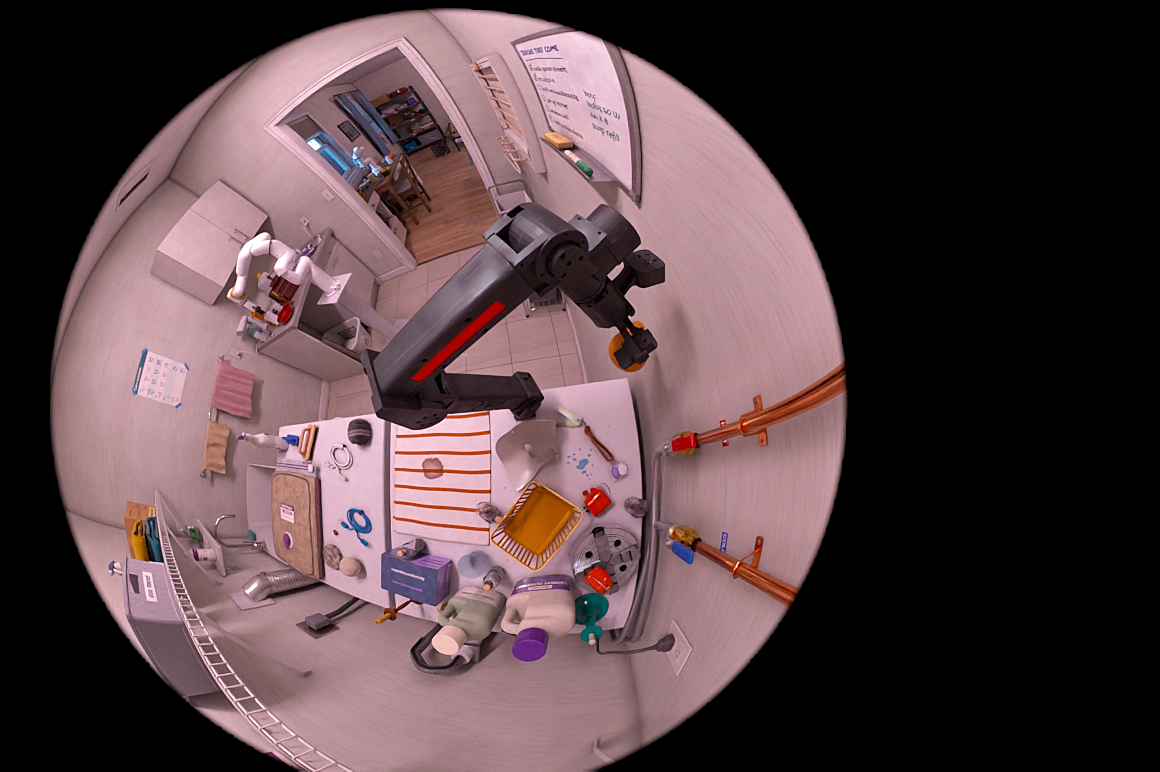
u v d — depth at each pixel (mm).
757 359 105
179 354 1008
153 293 713
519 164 1191
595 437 506
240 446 1454
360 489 766
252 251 853
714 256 129
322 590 856
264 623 457
